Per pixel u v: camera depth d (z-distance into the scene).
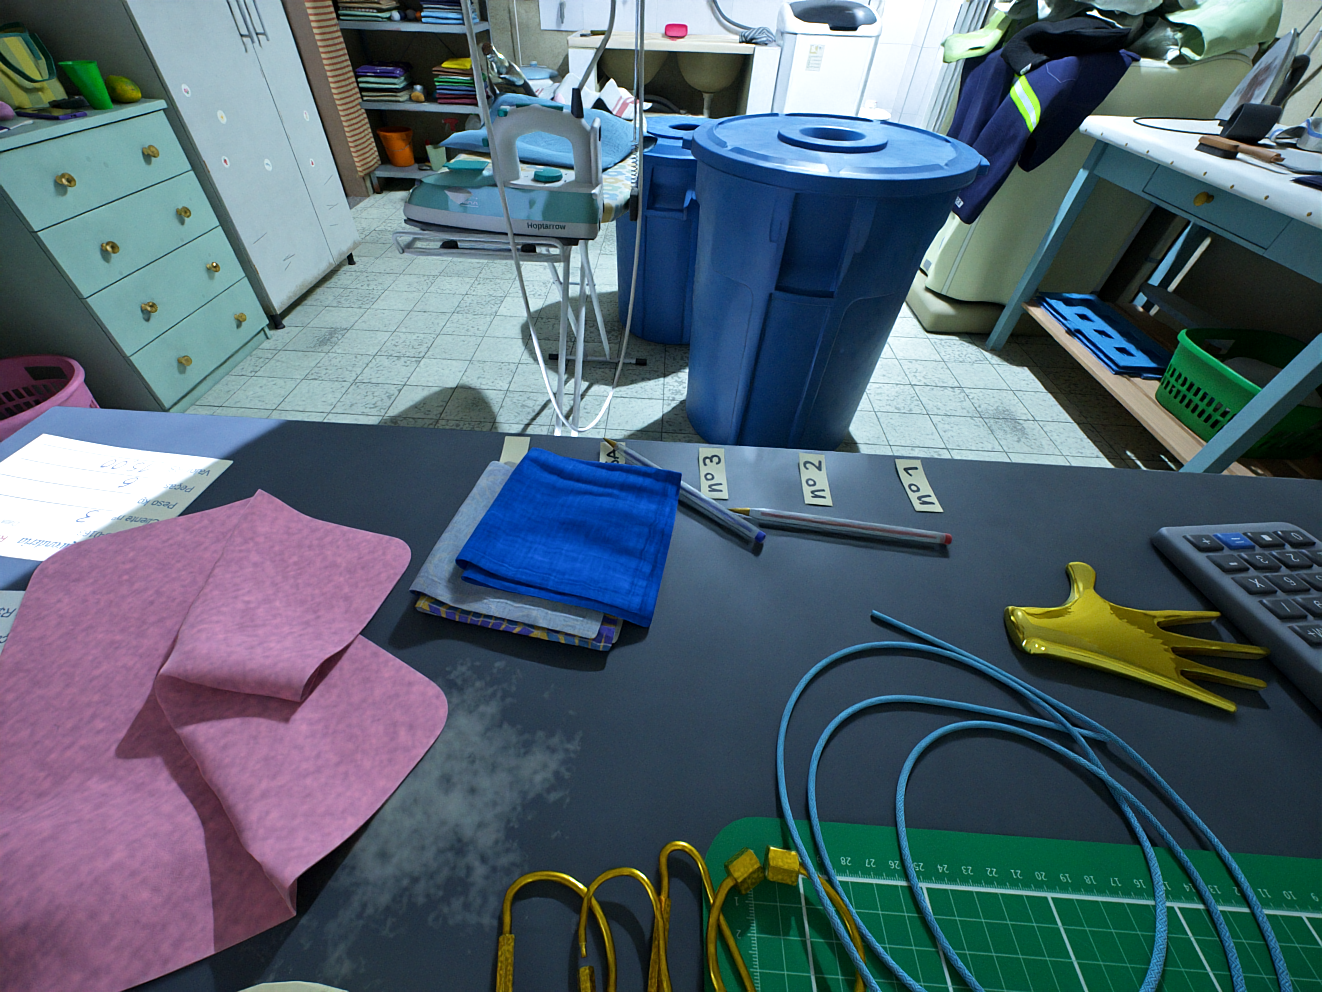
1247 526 0.349
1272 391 1.231
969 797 0.240
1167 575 0.334
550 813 0.231
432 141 3.750
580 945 0.195
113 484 0.365
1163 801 0.241
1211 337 1.586
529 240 0.671
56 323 1.529
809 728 0.260
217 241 1.890
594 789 0.238
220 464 0.382
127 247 1.575
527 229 0.722
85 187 1.452
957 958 0.195
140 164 1.599
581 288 1.451
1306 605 0.298
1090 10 1.800
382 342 2.213
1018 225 2.137
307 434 0.410
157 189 1.657
